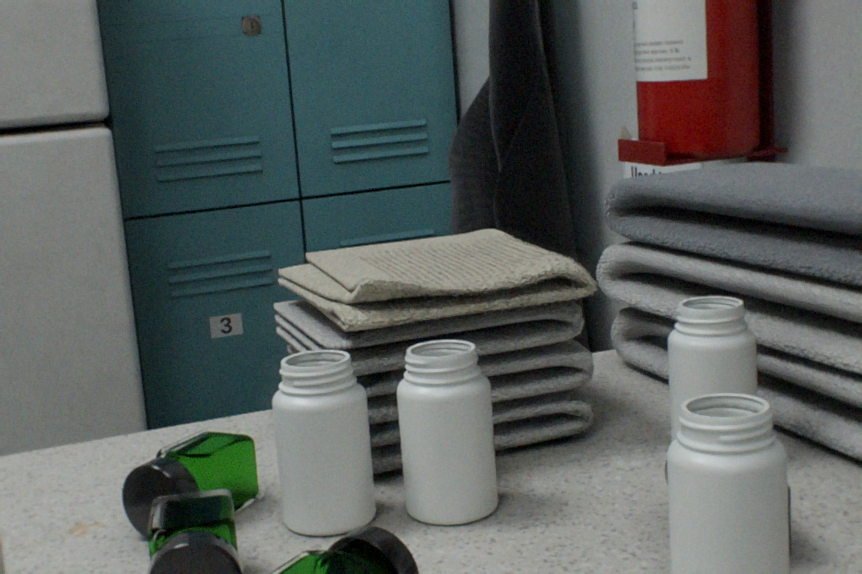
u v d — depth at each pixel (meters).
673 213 0.833
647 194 0.820
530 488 0.668
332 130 1.773
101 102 1.464
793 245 0.709
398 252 0.788
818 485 0.642
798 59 1.108
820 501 0.621
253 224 1.754
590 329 1.554
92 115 1.464
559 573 0.561
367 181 1.805
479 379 0.625
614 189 0.851
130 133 1.674
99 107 1.464
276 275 1.777
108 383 1.516
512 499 0.654
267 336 1.786
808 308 0.696
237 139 1.726
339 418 0.612
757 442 0.490
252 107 1.728
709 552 0.493
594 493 0.654
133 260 1.701
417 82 1.810
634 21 1.126
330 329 0.717
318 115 1.764
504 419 0.715
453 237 0.821
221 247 1.742
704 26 1.076
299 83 1.747
